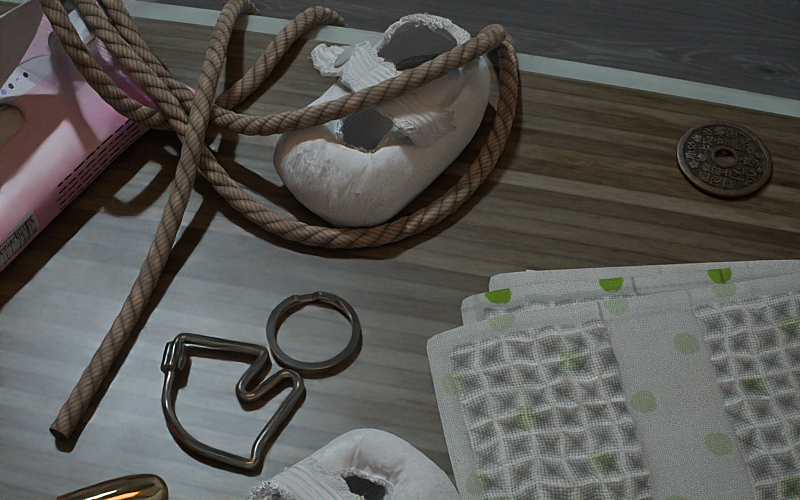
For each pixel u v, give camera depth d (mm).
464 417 426
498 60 528
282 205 484
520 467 413
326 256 472
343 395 440
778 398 424
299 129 467
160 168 495
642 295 451
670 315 443
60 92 489
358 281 465
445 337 446
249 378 439
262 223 473
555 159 496
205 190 489
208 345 446
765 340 437
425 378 443
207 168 478
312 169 464
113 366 447
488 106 511
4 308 460
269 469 425
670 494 406
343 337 453
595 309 445
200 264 470
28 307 460
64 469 424
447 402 432
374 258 471
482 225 479
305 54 527
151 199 487
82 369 446
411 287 464
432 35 505
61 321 457
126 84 496
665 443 416
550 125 505
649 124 505
